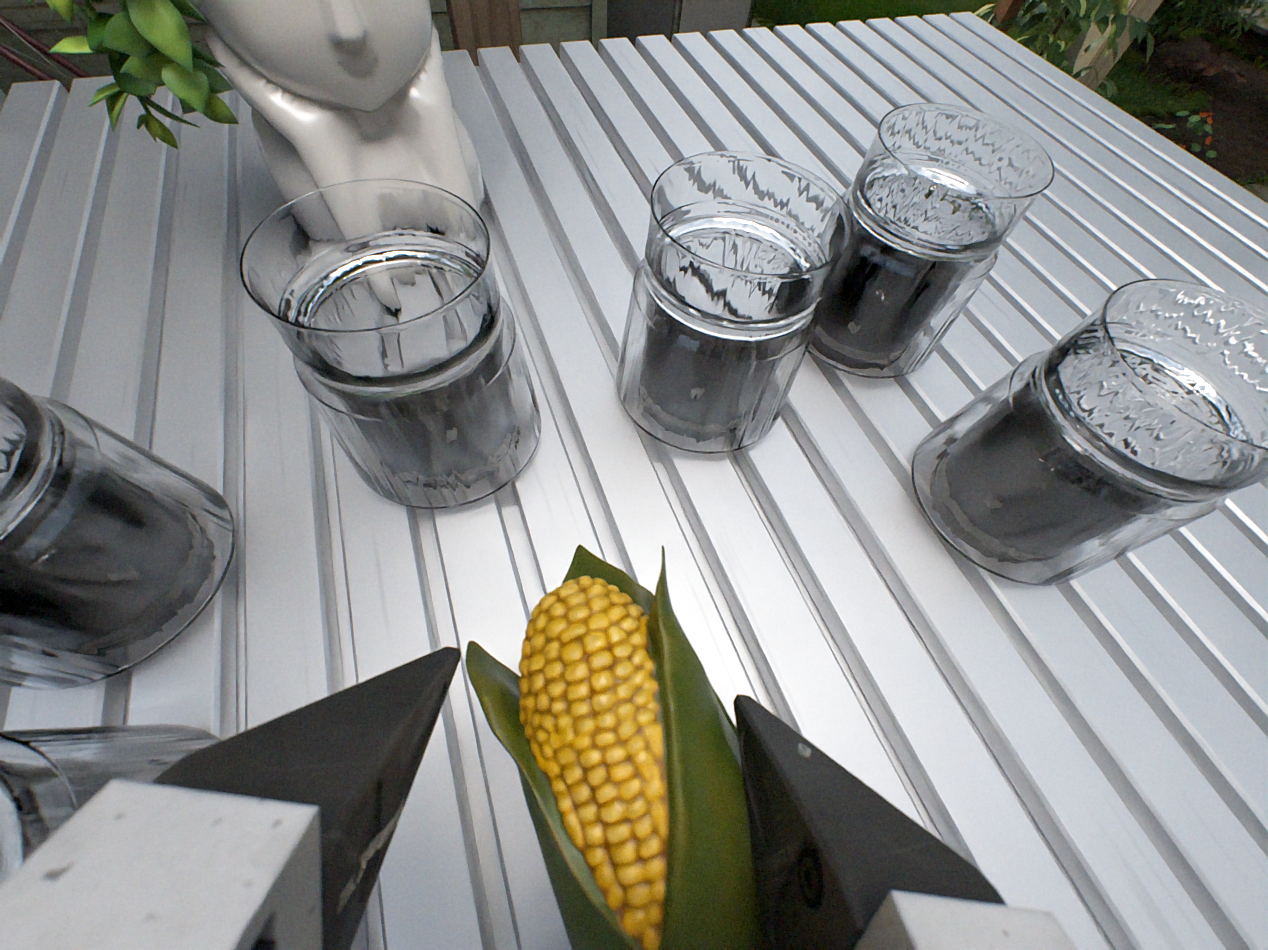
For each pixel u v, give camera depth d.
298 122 0.230
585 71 0.418
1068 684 0.197
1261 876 0.169
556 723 0.108
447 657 0.115
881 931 0.062
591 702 0.106
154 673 0.177
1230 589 0.225
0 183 0.299
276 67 0.216
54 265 0.270
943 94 0.442
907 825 0.086
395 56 0.227
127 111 0.345
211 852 0.050
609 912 0.095
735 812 0.104
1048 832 0.178
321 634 0.187
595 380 0.256
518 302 0.297
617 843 0.098
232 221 0.307
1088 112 0.444
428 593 0.204
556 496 0.222
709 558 0.221
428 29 0.237
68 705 0.170
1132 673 0.206
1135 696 0.196
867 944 0.064
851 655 0.201
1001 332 0.294
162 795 0.054
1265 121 2.191
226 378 0.244
